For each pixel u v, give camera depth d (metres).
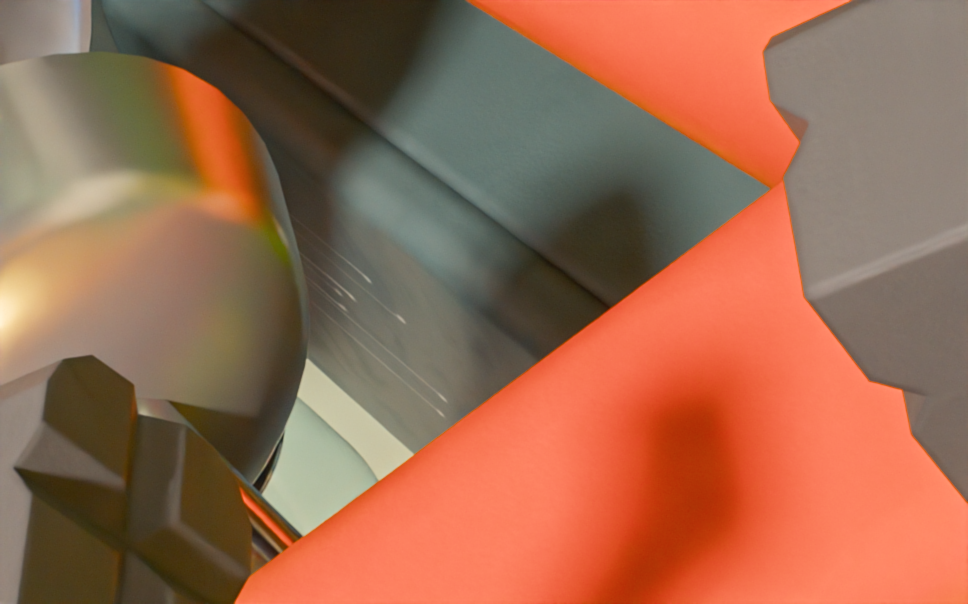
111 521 0.106
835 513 0.204
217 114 0.274
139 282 0.252
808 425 0.212
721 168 0.477
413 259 0.485
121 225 0.250
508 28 0.523
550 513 0.209
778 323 0.222
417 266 0.485
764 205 0.239
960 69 0.080
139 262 0.252
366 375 0.575
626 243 0.466
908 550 0.201
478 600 0.203
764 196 0.242
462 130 0.500
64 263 0.246
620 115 0.495
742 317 0.224
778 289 0.226
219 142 0.269
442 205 0.484
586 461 0.213
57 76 0.255
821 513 0.204
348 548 0.211
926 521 0.203
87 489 0.104
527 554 0.206
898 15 0.084
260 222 0.269
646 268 0.460
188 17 0.548
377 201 0.491
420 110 0.508
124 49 0.575
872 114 0.082
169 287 0.255
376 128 0.509
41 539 0.098
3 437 0.103
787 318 0.222
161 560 0.108
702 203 0.471
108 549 0.102
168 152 0.258
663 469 0.211
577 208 0.476
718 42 0.283
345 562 0.210
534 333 0.456
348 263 0.527
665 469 0.211
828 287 0.078
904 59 0.082
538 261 0.468
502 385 0.487
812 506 0.205
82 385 0.106
